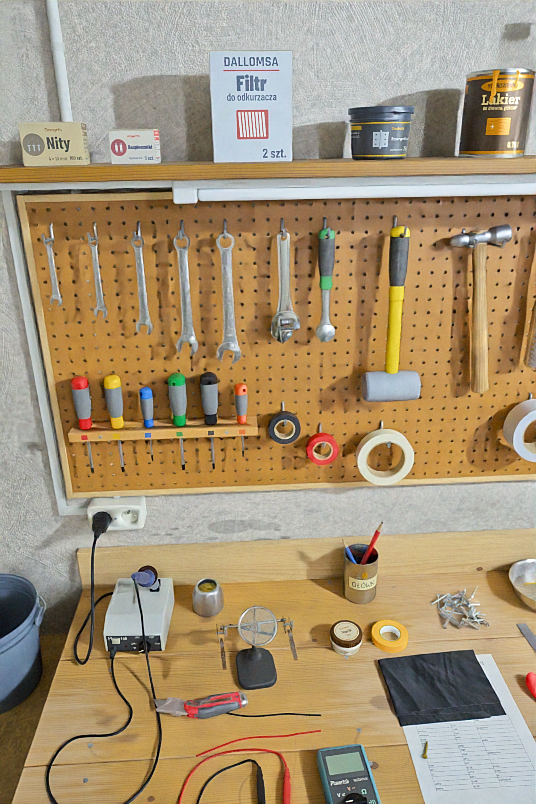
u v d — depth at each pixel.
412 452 1.180
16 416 1.192
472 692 1.068
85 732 1.013
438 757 0.961
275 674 1.102
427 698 1.058
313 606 1.279
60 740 1.000
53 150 0.893
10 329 1.123
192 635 1.209
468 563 1.364
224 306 1.063
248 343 1.131
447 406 1.204
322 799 0.903
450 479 1.269
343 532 1.342
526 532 1.344
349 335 1.135
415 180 0.885
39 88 0.970
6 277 1.085
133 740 0.998
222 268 1.040
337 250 1.072
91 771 0.949
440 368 1.171
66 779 0.938
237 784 0.926
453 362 1.168
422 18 0.959
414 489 1.307
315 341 1.136
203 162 0.921
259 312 1.109
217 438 1.206
